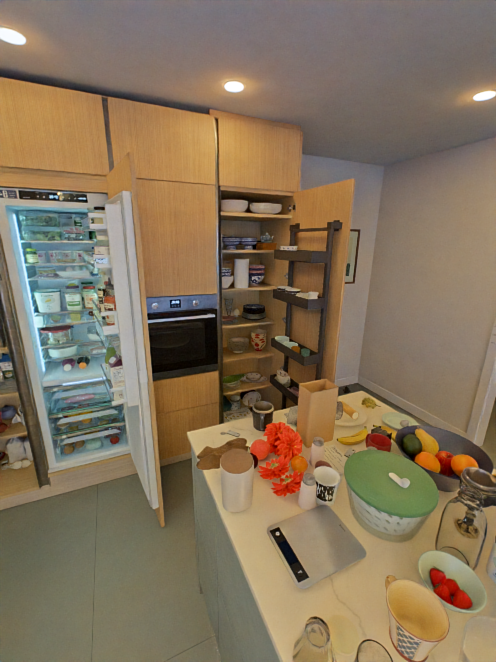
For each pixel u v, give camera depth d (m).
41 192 1.668
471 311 2.575
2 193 1.604
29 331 1.820
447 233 2.688
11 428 2.147
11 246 1.679
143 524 1.924
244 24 1.137
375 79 1.508
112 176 1.576
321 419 1.225
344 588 0.738
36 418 1.935
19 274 1.738
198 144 1.869
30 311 1.878
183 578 1.619
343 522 0.912
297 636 0.647
